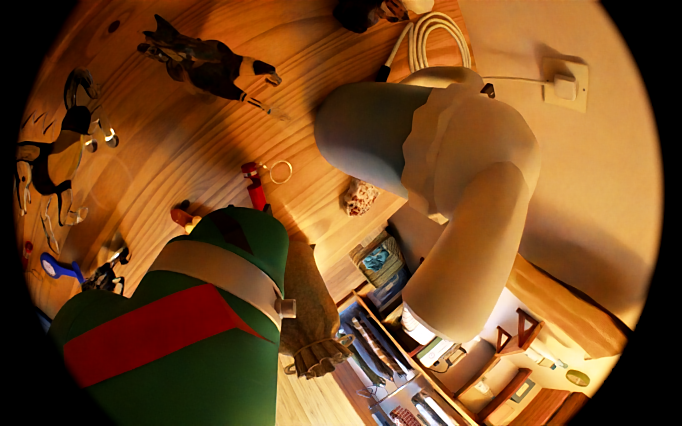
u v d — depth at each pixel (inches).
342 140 6.56
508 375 37.64
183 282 2.32
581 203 9.23
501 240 2.47
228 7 4.71
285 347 5.53
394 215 53.63
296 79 7.13
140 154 5.23
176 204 6.60
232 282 2.82
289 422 39.84
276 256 4.41
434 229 38.39
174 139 5.79
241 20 5.19
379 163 5.46
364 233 12.21
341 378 53.11
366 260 62.50
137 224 5.88
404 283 74.08
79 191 3.92
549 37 5.53
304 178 8.98
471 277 2.22
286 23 5.96
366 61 8.09
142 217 5.94
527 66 8.32
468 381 43.66
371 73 8.45
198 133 6.18
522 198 2.81
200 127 6.14
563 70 5.98
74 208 3.87
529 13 5.52
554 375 18.42
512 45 8.22
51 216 2.98
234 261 3.15
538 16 5.16
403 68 9.09
